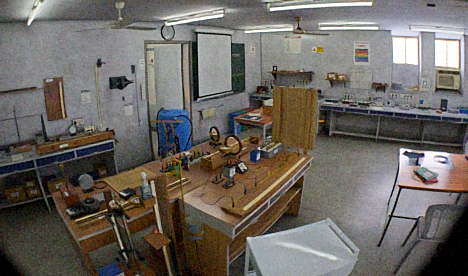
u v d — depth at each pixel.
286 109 2.538
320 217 2.384
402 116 3.974
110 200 1.141
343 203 2.575
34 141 2.514
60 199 1.450
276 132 2.618
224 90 5.429
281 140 2.609
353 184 2.986
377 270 1.337
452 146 3.315
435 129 3.839
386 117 4.689
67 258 1.567
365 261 1.508
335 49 5.388
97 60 3.345
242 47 6.048
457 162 1.547
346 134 5.159
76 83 3.106
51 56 2.776
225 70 5.412
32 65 2.561
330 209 2.505
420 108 4.001
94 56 3.301
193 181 1.951
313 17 3.711
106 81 3.487
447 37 3.613
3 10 1.671
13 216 1.892
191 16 3.512
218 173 2.098
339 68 5.376
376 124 4.863
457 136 3.413
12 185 2.086
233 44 5.768
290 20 4.194
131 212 1.450
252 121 3.957
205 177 2.024
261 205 1.577
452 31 2.728
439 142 3.452
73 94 3.077
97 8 2.515
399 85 4.444
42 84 2.696
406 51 4.506
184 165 2.174
